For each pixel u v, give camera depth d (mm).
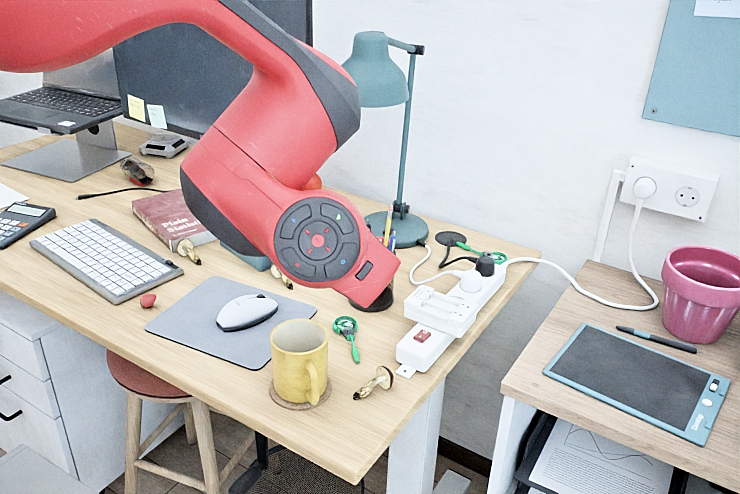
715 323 1043
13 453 836
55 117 1524
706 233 1188
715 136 1115
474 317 1036
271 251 509
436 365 1009
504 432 1034
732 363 1037
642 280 1225
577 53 1183
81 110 1574
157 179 1586
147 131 1954
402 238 1327
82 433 1495
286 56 511
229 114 546
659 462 1145
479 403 1665
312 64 524
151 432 1699
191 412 1720
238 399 929
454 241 1353
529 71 1245
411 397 944
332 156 1598
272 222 506
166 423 1617
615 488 1092
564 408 936
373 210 1475
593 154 1243
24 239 1309
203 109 1318
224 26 468
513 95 1282
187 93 1324
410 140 1455
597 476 1113
